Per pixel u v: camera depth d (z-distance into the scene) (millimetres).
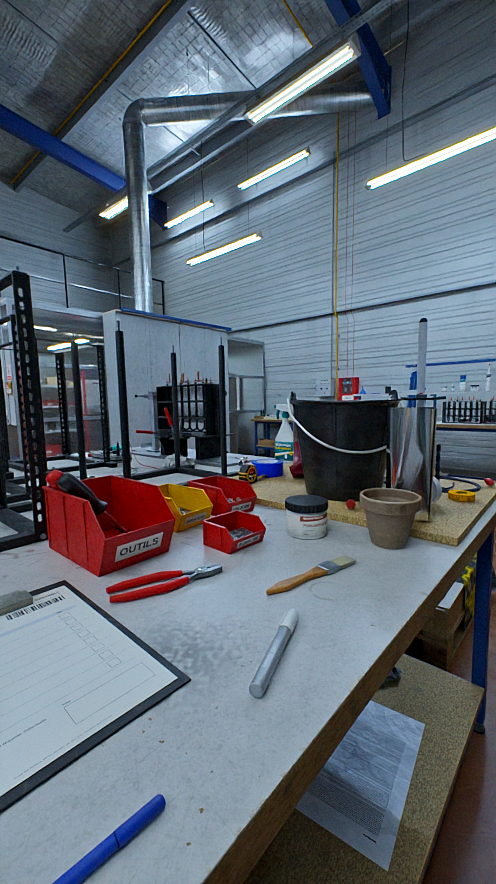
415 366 5679
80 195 9310
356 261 6127
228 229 7856
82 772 299
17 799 279
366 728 1130
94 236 10397
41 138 7078
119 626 484
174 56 5756
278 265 7122
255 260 7466
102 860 239
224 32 5353
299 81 4524
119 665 412
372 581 598
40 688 382
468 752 1241
